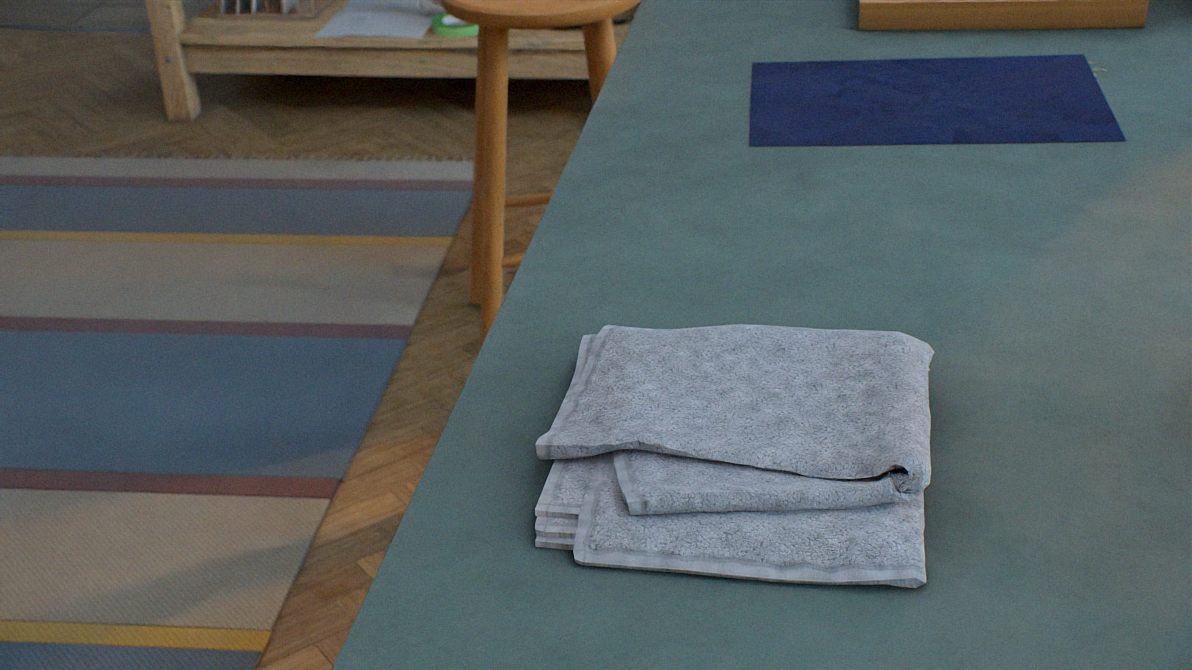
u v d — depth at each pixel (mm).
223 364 2646
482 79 2535
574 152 1368
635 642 800
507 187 3244
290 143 3522
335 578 2129
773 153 1340
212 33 3574
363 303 2812
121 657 2005
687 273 1154
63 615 2087
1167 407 964
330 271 2932
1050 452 928
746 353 976
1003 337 1047
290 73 3581
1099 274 1117
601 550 856
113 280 2948
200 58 3606
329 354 2656
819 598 822
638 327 1087
